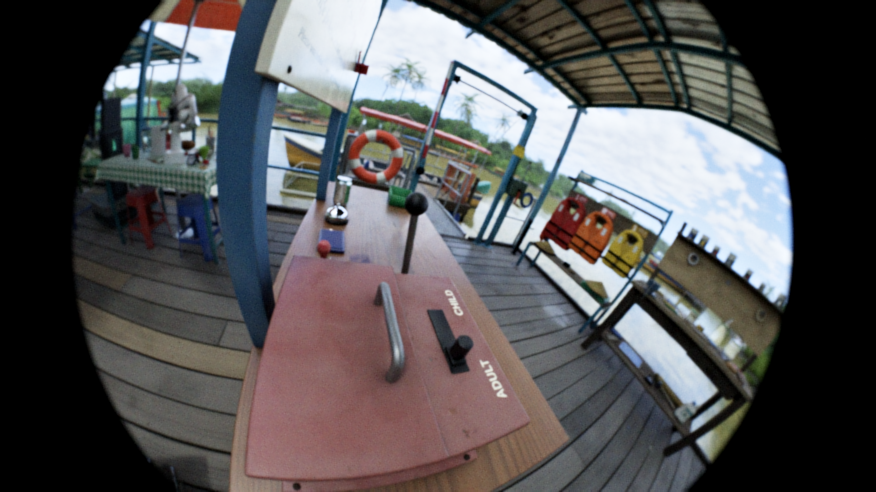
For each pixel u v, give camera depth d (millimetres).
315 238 556
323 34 158
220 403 521
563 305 2343
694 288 1072
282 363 127
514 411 160
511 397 174
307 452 81
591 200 2262
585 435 856
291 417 96
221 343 753
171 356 519
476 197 7038
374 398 133
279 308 169
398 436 112
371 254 586
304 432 92
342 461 84
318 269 237
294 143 4818
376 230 722
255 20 79
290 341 146
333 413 111
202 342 691
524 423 149
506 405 165
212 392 536
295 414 99
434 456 104
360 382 141
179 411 364
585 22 1053
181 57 551
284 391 110
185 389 458
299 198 3670
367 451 96
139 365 354
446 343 217
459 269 672
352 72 489
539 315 2008
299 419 98
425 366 186
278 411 96
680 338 897
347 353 160
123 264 607
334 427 103
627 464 604
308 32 122
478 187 7405
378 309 218
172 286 801
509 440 236
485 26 1712
